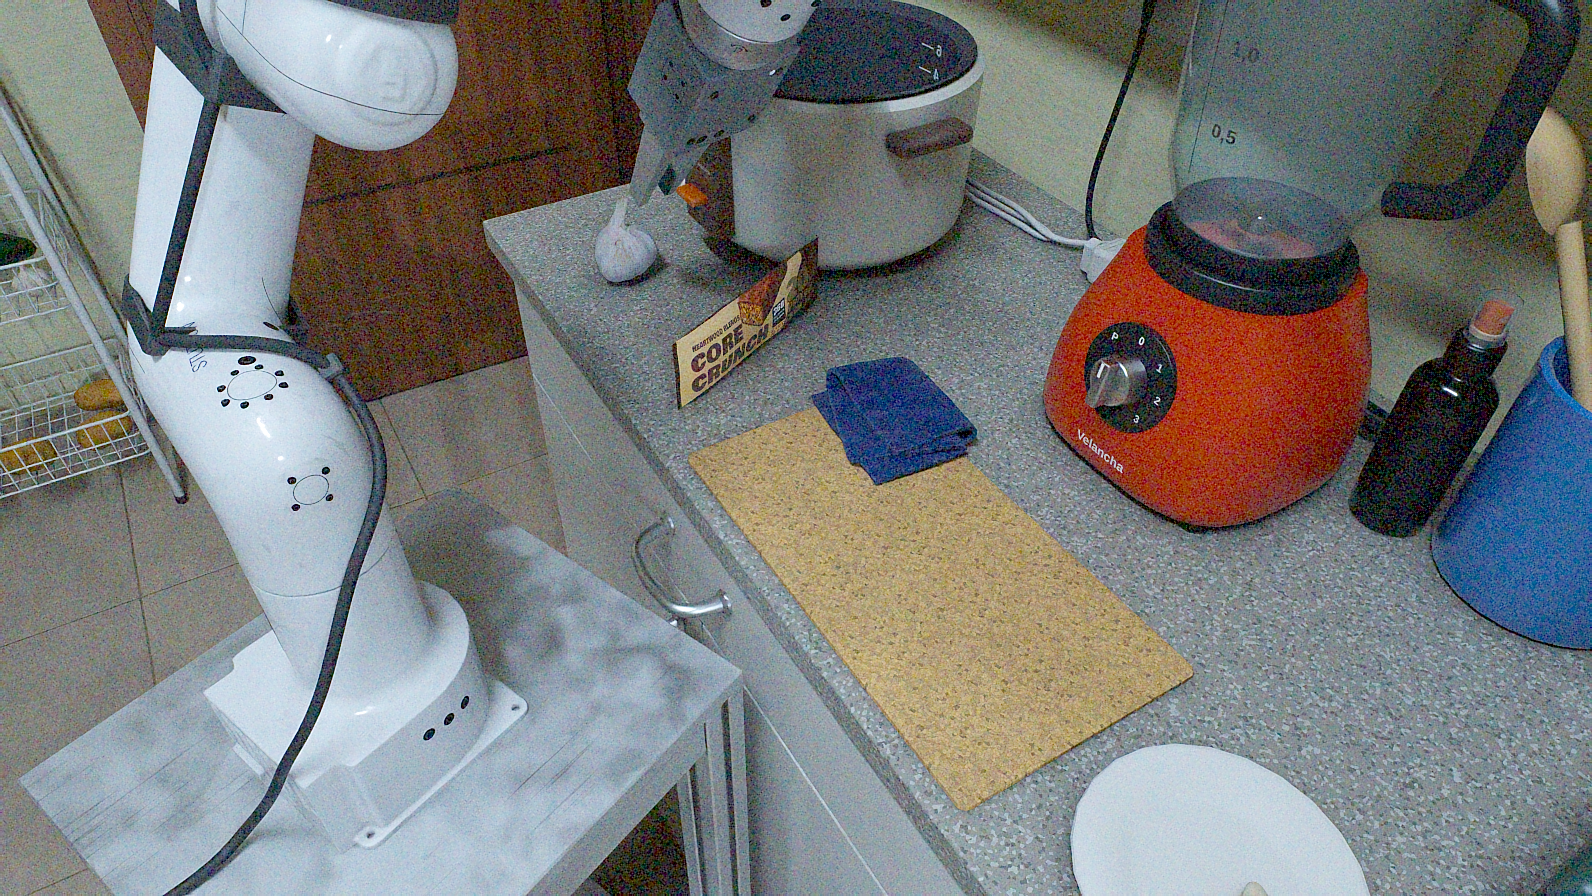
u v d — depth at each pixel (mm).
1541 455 566
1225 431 626
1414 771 550
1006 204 1009
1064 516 693
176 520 1889
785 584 641
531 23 1851
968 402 784
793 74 985
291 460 485
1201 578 652
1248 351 608
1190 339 626
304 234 1876
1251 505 657
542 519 1895
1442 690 589
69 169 1788
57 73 1701
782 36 593
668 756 676
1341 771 549
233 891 597
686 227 982
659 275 918
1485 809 533
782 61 650
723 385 798
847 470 720
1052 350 835
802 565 653
